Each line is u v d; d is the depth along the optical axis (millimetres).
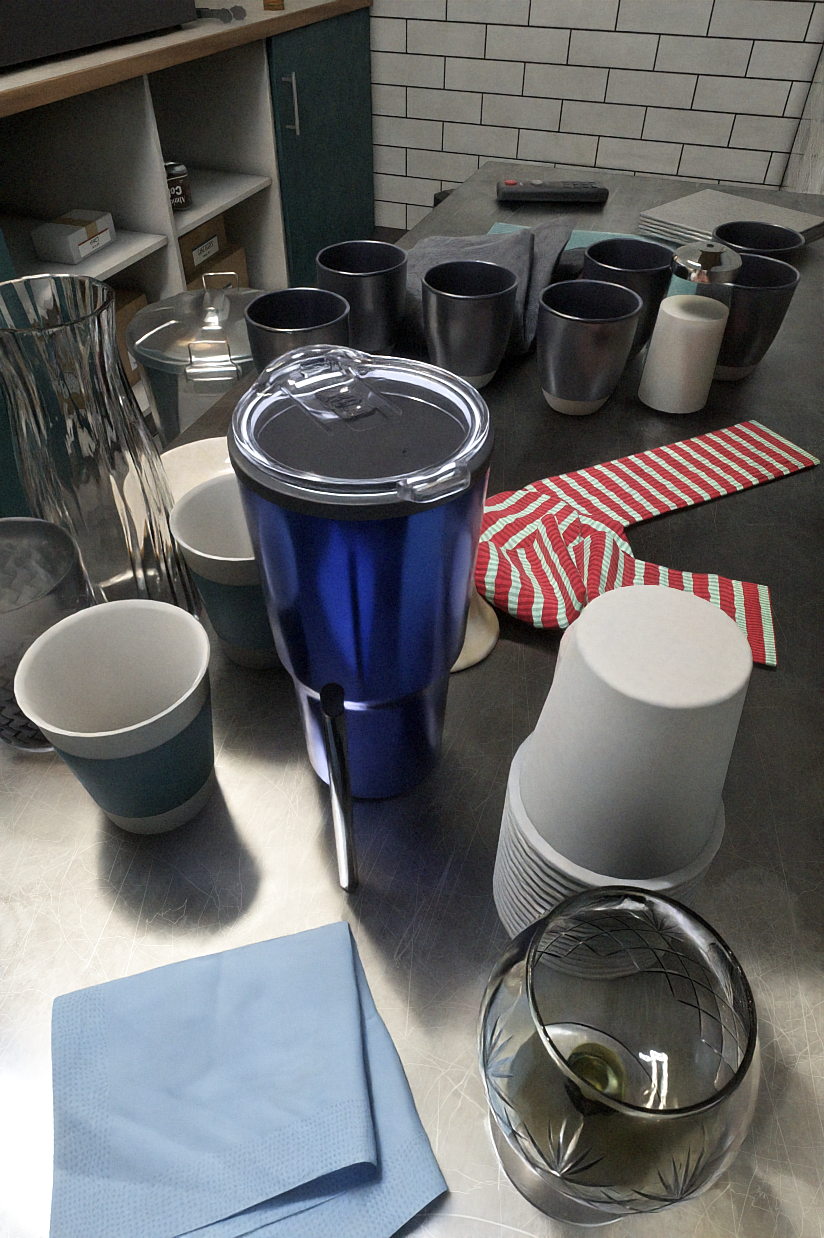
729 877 381
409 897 373
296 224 2785
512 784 322
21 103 1611
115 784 354
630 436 678
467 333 680
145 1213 282
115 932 359
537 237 791
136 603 380
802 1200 289
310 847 391
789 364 779
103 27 1893
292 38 2485
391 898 372
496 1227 283
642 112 2834
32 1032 329
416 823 401
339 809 326
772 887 378
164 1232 279
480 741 439
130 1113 304
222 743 437
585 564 518
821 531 582
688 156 2872
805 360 785
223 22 2278
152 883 377
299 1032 316
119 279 2358
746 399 727
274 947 337
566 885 299
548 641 497
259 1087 309
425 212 3320
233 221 2782
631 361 781
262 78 2445
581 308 698
